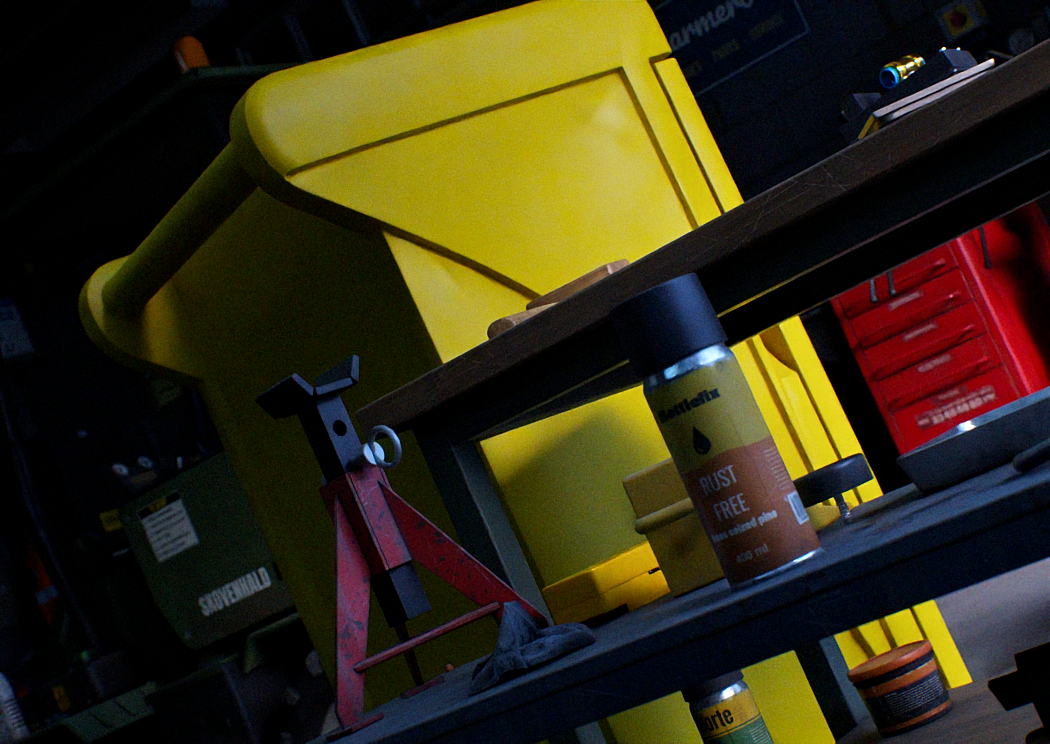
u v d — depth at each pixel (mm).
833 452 2701
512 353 1833
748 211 1667
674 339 1214
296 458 2965
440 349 2486
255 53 7432
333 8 7181
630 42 2743
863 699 2154
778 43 6189
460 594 2688
